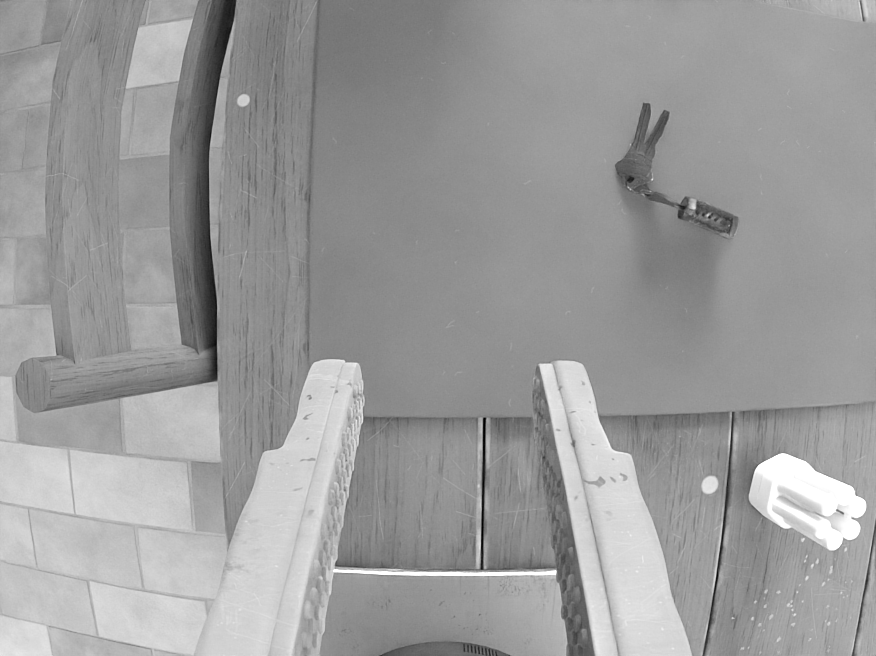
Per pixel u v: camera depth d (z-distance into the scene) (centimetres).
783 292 40.5
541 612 40.4
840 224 40.3
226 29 45.4
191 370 40.0
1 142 120.2
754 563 40.9
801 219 40.4
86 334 29.8
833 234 40.3
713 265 40.6
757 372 40.5
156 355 36.4
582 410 12.6
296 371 41.8
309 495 10.5
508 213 41.0
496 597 40.5
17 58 120.1
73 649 120.2
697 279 40.7
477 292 41.1
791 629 40.8
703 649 41.2
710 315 40.6
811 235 40.4
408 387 41.2
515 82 41.0
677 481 41.1
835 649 40.7
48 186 28.3
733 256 40.6
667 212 40.7
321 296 41.4
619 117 40.8
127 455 119.7
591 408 12.8
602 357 40.9
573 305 40.9
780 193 40.4
